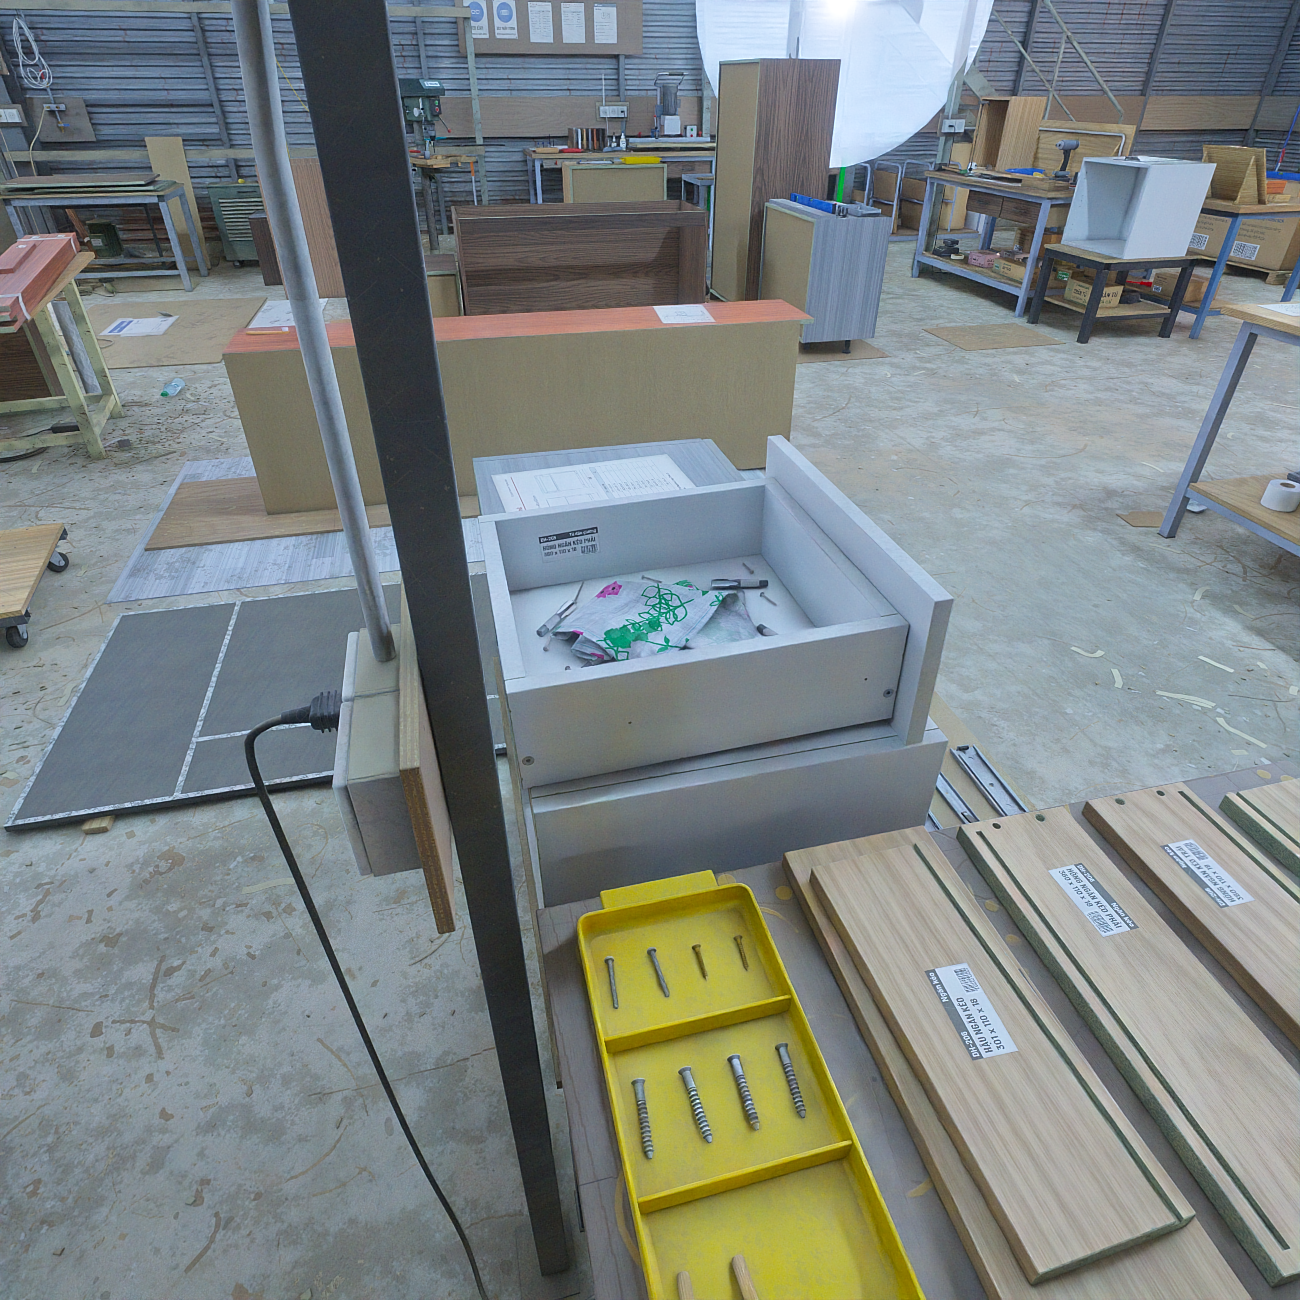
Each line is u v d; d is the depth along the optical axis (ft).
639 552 3.240
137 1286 3.735
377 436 1.453
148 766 6.396
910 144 28.920
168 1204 4.008
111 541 9.767
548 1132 3.012
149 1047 4.658
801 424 13.158
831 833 2.681
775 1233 1.645
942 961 2.040
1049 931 2.203
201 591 8.791
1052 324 18.639
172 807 6.196
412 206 1.270
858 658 2.406
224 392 14.443
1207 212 16.890
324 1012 4.835
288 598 8.476
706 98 26.181
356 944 5.217
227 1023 4.778
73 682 7.479
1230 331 18.150
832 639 2.339
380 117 1.197
